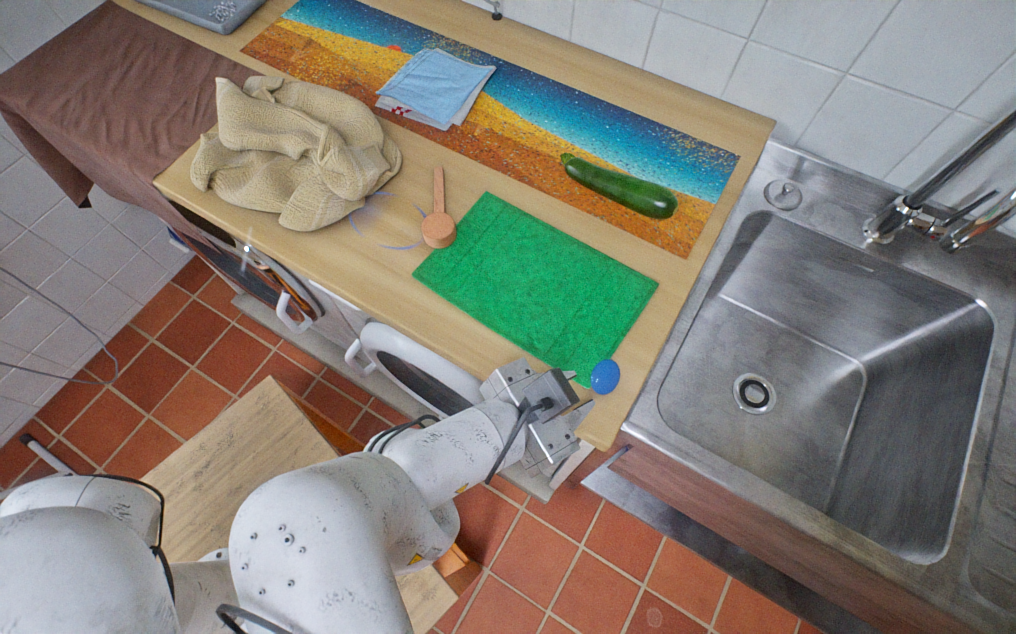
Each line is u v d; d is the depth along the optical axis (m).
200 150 0.782
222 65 0.937
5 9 1.146
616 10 0.855
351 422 1.658
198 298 1.866
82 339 1.704
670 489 0.880
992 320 0.801
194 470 0.749
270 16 0.995
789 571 0.891
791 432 1.008
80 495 0.355
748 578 1.270
